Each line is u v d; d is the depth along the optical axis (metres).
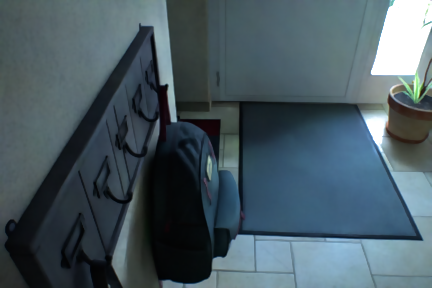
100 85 0.498
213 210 0.833
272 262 1.591
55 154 0.374
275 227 1.744
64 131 0.393
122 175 0.551
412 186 1.964
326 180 2.008
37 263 0.299
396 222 1.752
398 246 1.645
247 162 2.146
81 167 0.398
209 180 0.816
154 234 0.770
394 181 1.995
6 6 0.287
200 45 2.334
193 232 0.758
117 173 0.525
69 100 0.404
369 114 2.568
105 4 0.510
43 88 0.347
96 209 0.445
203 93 2.549
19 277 0.311
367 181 1.995
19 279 0.311
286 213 1.815
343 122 2.478
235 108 2.661
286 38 2.406
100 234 0.460
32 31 0.326
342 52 2.442
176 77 2.485
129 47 0.621
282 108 2.639
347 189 1.947
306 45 2.427
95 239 0.443
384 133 2.375
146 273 0.795
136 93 0.609
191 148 0.758
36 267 0.302
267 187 1.971
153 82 0.753
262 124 2.473
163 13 0.929
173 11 2.210
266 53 2.478
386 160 2.149
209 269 0.831
